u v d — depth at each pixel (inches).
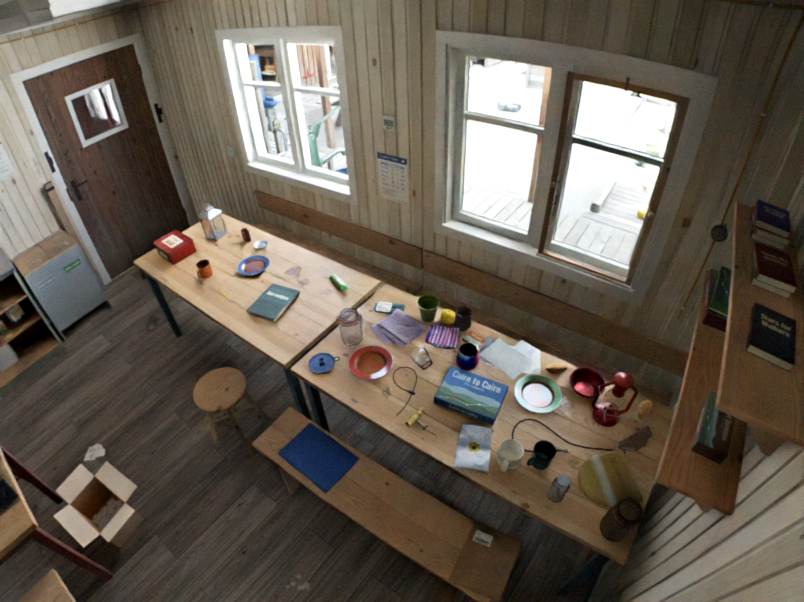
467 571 62.09
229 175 141.65
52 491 83.75
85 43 110.84
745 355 32.71
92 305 133.84
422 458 96.32
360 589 75.29
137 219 152.94
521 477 61.81
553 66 66.62
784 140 48.73
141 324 133.54
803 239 42.89
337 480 74.81
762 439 31.88
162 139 148.62
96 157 130.40
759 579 24.53
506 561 62.81
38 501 86.16
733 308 37.16
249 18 95.35
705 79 51.19
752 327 33.95
